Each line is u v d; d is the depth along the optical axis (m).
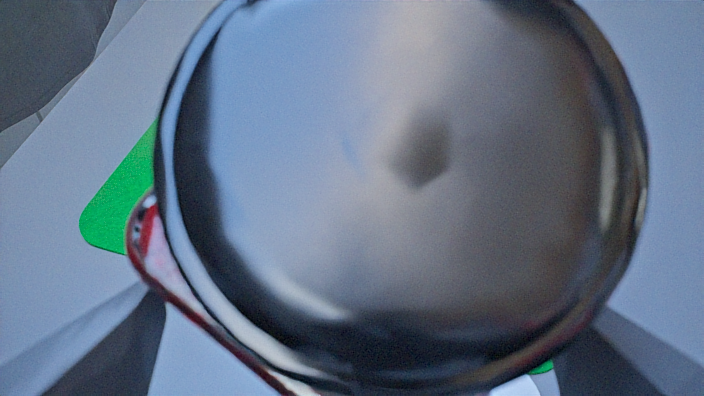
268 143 0.087
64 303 0.452
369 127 0.087
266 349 0.082
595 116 0.087
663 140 0.555
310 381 0.081
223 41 0.091
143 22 0.670
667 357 0.094
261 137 0.087
